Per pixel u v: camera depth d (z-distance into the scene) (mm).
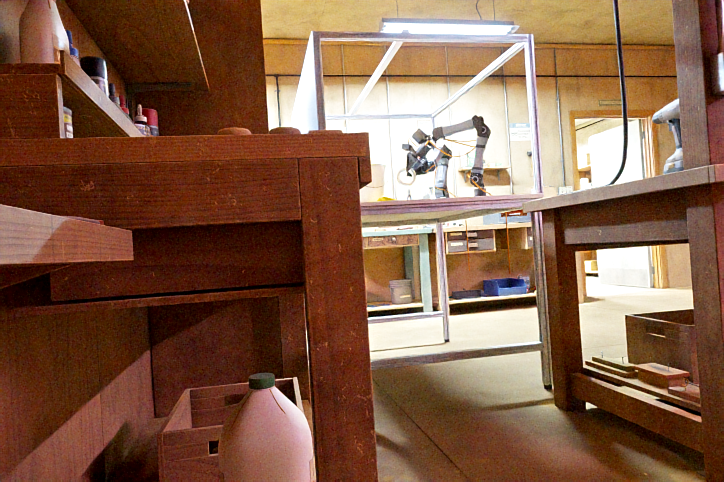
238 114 1830
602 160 6993
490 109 5750
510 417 2059
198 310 1789
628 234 1710
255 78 1845
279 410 857
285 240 785
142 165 706
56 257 409
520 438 1836
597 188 1731
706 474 1434
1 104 673
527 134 5831
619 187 1627
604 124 8338
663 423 1612
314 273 750
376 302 5395
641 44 6127
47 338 915
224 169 728
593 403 1948
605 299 5506
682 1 1414
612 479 1486
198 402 1398
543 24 5363
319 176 754
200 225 731
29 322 847
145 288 744
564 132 5927
